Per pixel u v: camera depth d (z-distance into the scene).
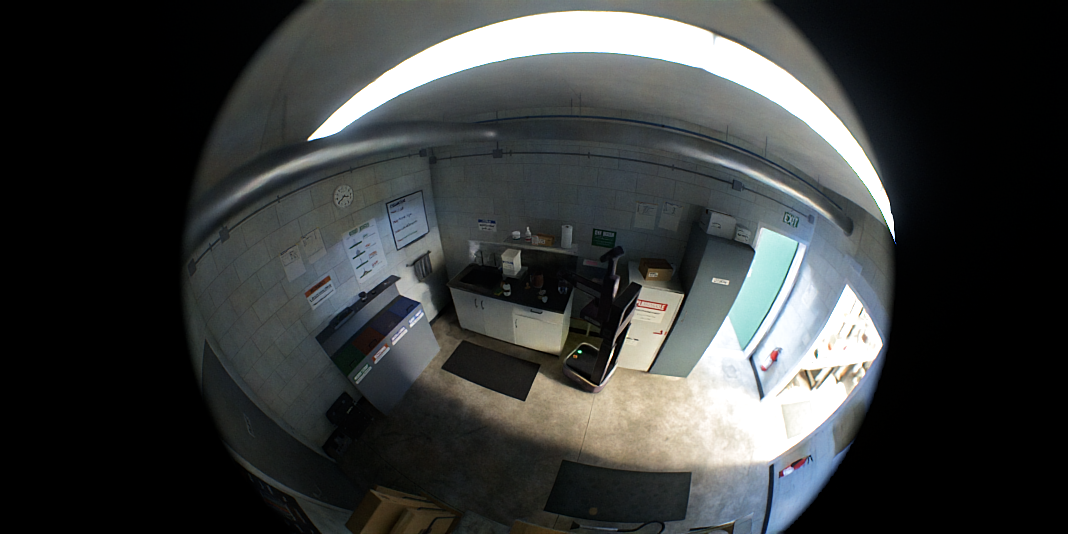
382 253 2.234
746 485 0.792
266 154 0.250
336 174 1.408
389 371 2.006
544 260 2.788
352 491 0.814
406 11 0.193
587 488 1.398
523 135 1.482
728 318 3.238
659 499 1.131
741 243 1.510
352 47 0.236
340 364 1.536
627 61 0.600
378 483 1.152
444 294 3.539
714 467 1.222
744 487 0.786
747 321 2.583
